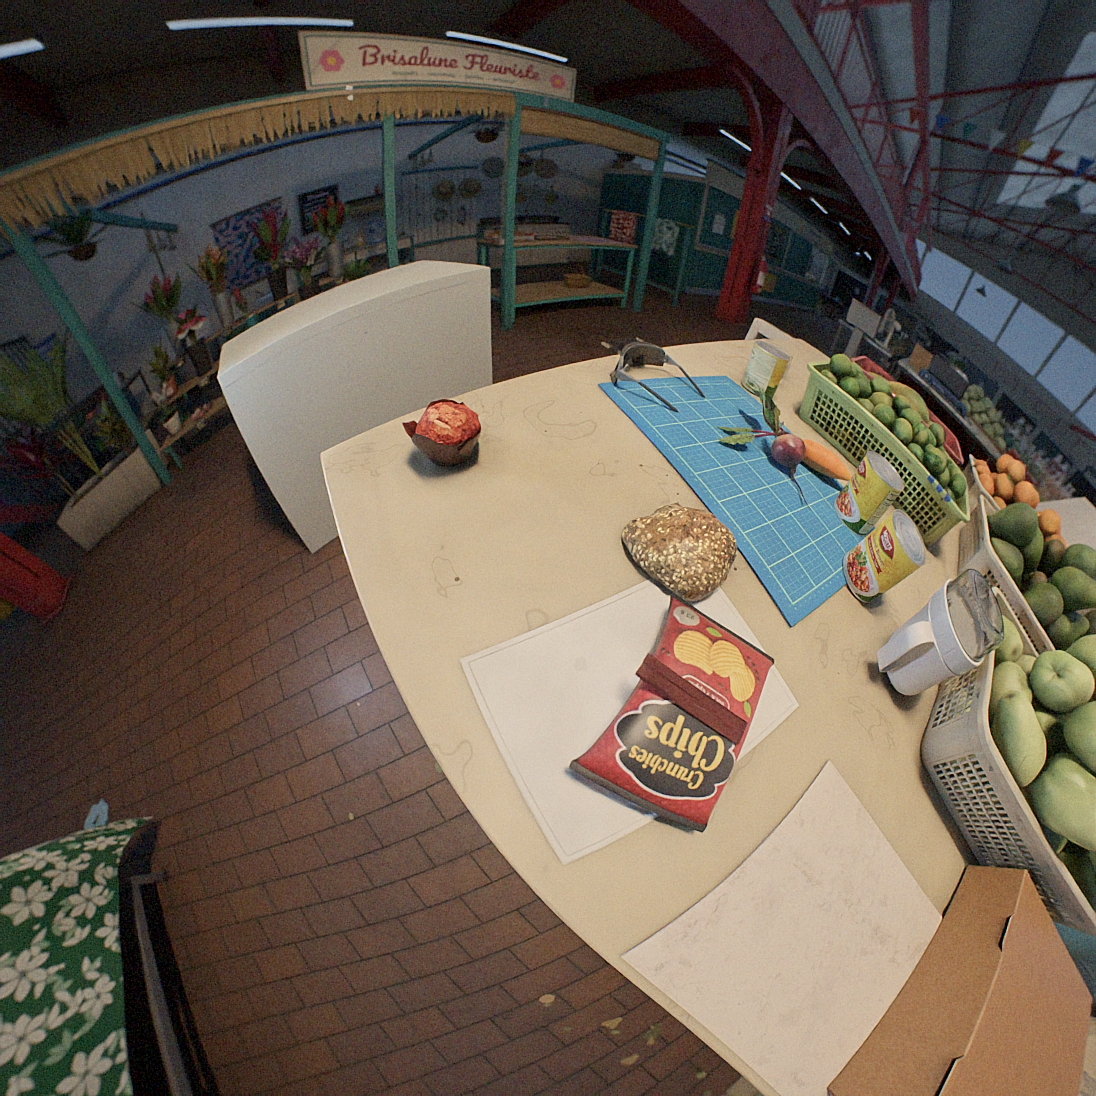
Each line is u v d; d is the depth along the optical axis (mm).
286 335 739
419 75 625
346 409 1099
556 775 237
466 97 881
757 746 252
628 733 221
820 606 339
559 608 325
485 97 925
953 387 1471
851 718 258
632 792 209
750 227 2567
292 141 1271
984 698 145
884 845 157
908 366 1818
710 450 473
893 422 415
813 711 268
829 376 510
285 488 1073
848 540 398
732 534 348
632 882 184
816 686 283
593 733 259
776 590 344
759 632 319
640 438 479
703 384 596
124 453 1247
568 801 225
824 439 557
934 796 174
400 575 332
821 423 573
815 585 350
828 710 267
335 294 1003
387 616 306
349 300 897
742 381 621
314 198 2126
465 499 393
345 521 365
